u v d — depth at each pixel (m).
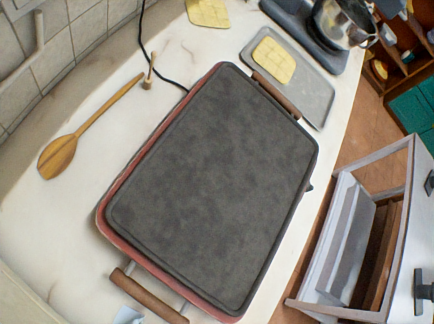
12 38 0.278
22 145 0.403
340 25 0.621
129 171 0.397
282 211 0.460
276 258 0.529
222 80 0.490
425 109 2.039
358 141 2.074
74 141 0.435
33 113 0.424
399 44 2.116
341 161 1.917
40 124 0.425
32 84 0.383
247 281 0.403
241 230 0.423
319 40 0.730
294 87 0.681
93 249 0.410
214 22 0.638
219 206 0.420
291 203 0.472
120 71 0.514
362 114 2.211
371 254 1.806
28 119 0.418
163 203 0.389
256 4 0.735
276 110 0.518
